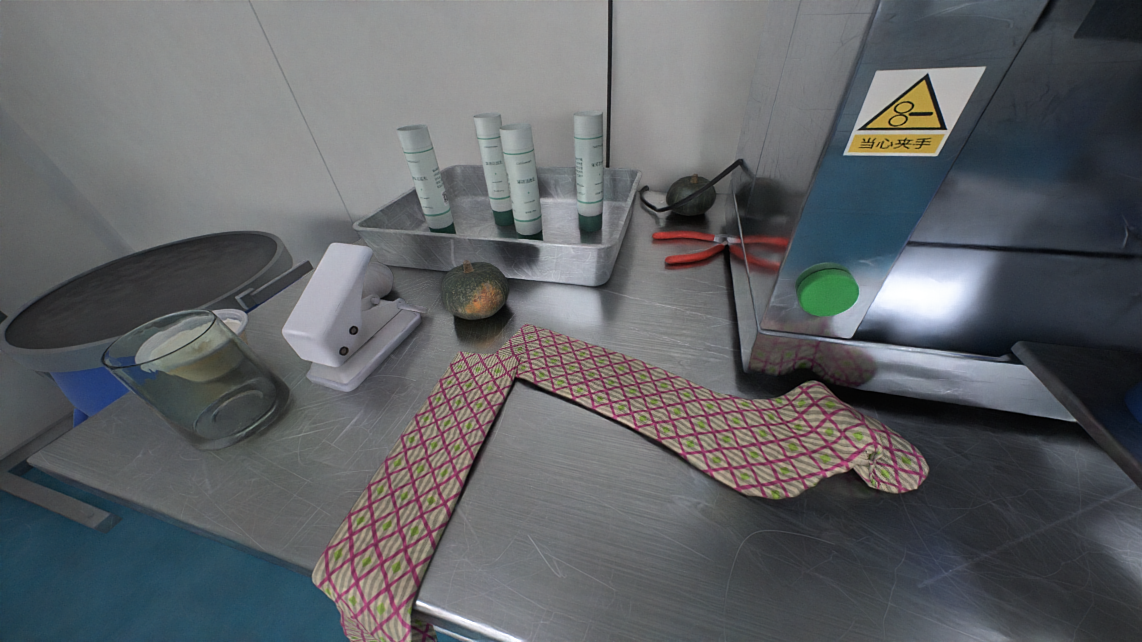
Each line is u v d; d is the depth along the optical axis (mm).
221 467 273
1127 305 262
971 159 296
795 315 251
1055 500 220
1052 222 307
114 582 890
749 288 312
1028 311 263
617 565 208
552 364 328
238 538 233
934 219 329
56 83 947
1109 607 181
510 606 196
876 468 237
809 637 179
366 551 216
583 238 520
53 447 298
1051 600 184
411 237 447
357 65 708
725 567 204
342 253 321
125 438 300
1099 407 190
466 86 678
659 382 304
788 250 225
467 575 209
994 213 314
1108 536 204
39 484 1070
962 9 146
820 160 192
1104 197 288
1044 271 299
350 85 737
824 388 262
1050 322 253
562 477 251
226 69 790
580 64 607
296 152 877
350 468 266
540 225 485
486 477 254
